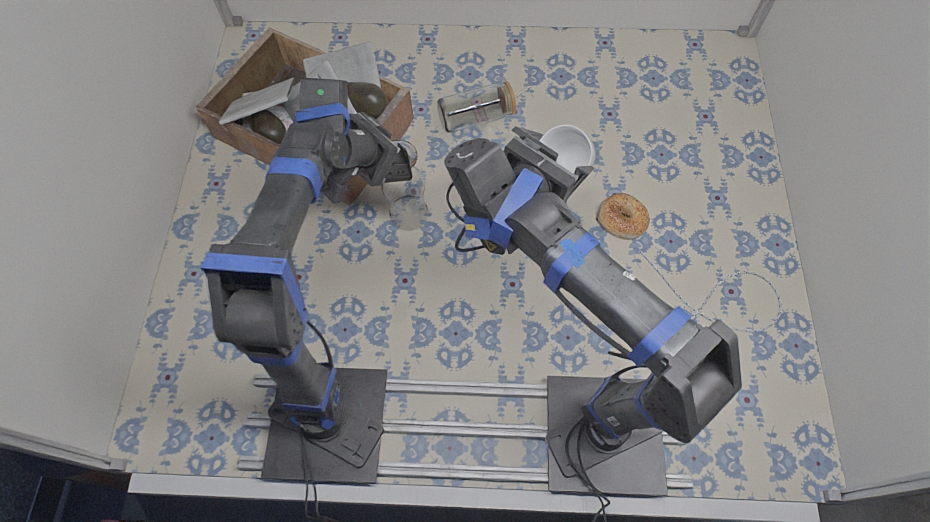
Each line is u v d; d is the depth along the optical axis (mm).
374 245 1211
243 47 1433
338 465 1013
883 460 919
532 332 1131
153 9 1151
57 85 905
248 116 1304
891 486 876
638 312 639
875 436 940
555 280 688
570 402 1050
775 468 1025
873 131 969
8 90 814
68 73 927
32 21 852
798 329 1125
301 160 774
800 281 1165
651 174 1270
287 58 1377
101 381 1031
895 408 896
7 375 828
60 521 1666
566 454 994
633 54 1405
